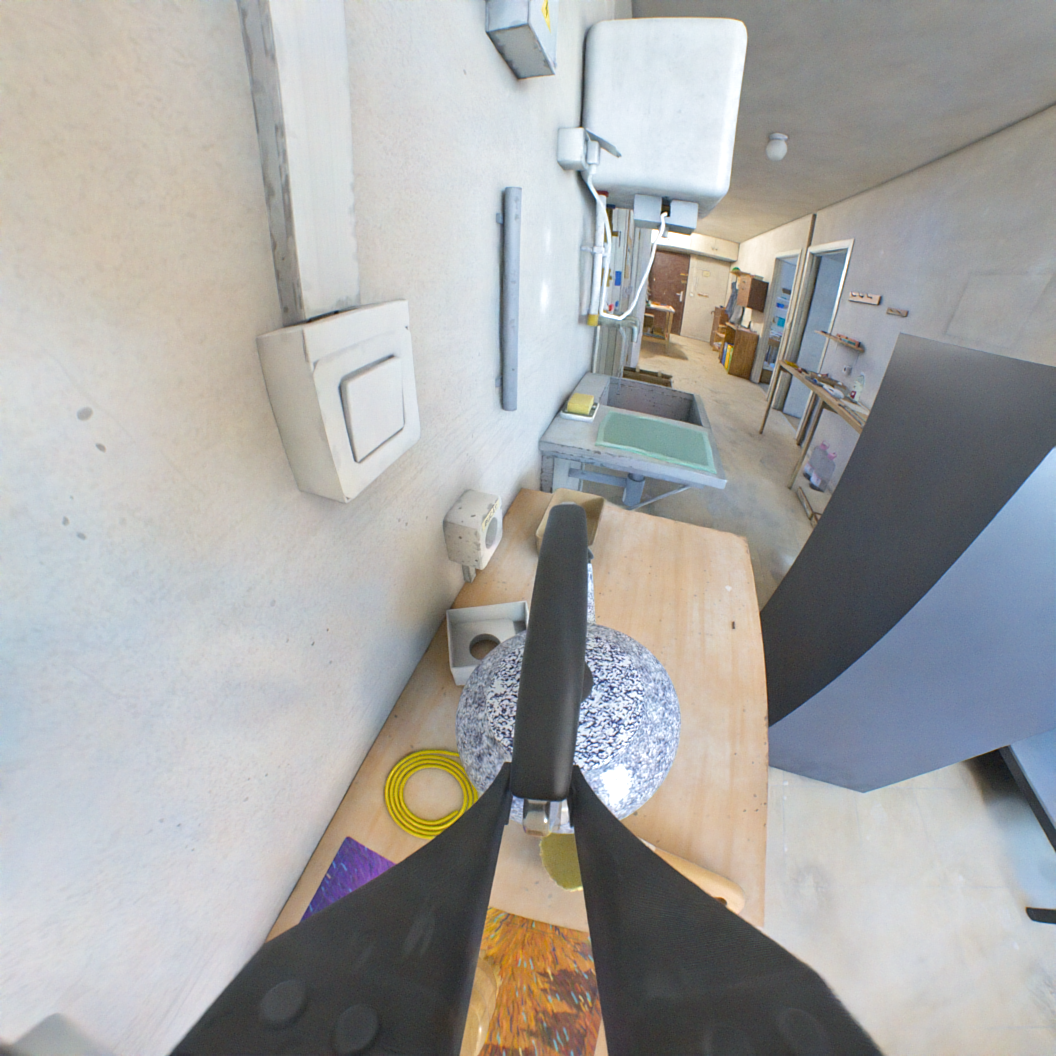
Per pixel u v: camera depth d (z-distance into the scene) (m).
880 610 0.451
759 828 0.224
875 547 0.534
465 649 0.397
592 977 0.137
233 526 0.142
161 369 0.086
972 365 0.290
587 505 0.601
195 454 0.113
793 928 0.434
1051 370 0.163
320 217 0.113
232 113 0.063
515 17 0.138
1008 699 0.288
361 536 0.260
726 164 0.411
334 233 0.125
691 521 1.890
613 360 2.094
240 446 0.138
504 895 0.195
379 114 0.123
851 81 0.603
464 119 0.189
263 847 0.147
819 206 1.991
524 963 0.147
